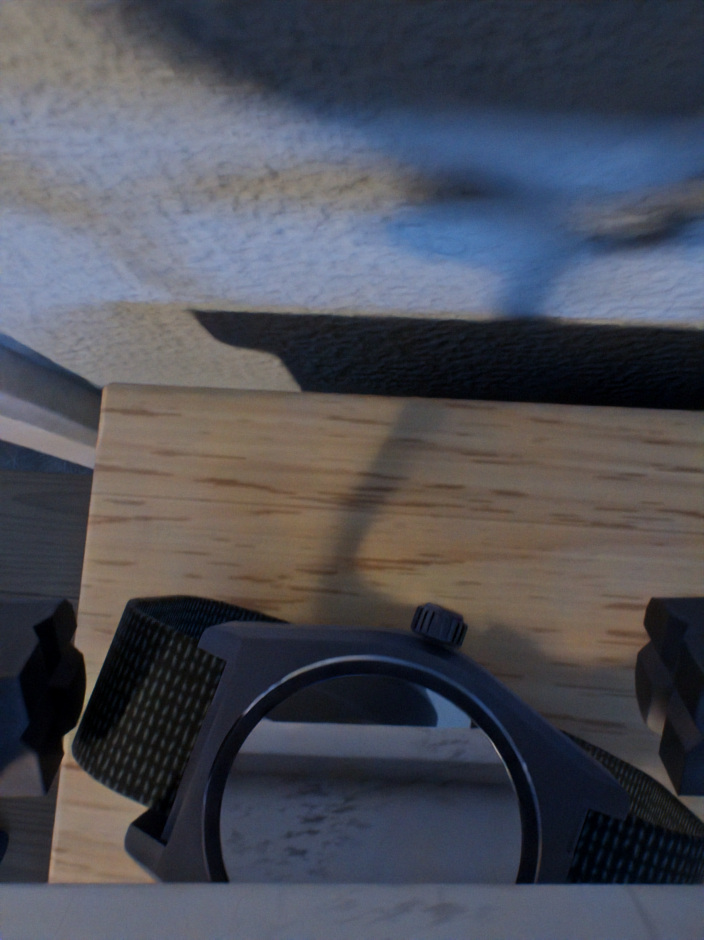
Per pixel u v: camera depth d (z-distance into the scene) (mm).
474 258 128
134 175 109
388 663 85
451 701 84
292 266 138
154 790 94
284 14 75
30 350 212
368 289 146
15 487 1007
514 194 106
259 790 86
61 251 139
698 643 90
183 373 225
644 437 146
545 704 142
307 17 75
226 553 152
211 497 154
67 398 246
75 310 173
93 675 152
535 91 84
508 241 121
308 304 157
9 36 81
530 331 164
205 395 156
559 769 83
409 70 82
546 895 54
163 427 156
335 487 151
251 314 166
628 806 84
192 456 155
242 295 155
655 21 72
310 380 222
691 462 144
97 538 155
